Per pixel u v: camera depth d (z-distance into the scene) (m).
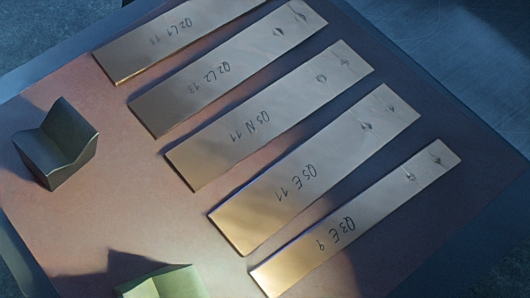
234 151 0.295
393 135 0.296
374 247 0.275
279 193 0.283
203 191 0.292
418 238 0.277
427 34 0.346
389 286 0.267
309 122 0.308
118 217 0.287
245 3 0.339
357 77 0.313
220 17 0.335
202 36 0.330
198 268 0.274
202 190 0.292
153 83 0.323
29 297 0.281
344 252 0.275
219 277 0.271
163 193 0.292
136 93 0.320
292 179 0.286
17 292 1.140
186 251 0.278
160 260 0.276
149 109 0.308
